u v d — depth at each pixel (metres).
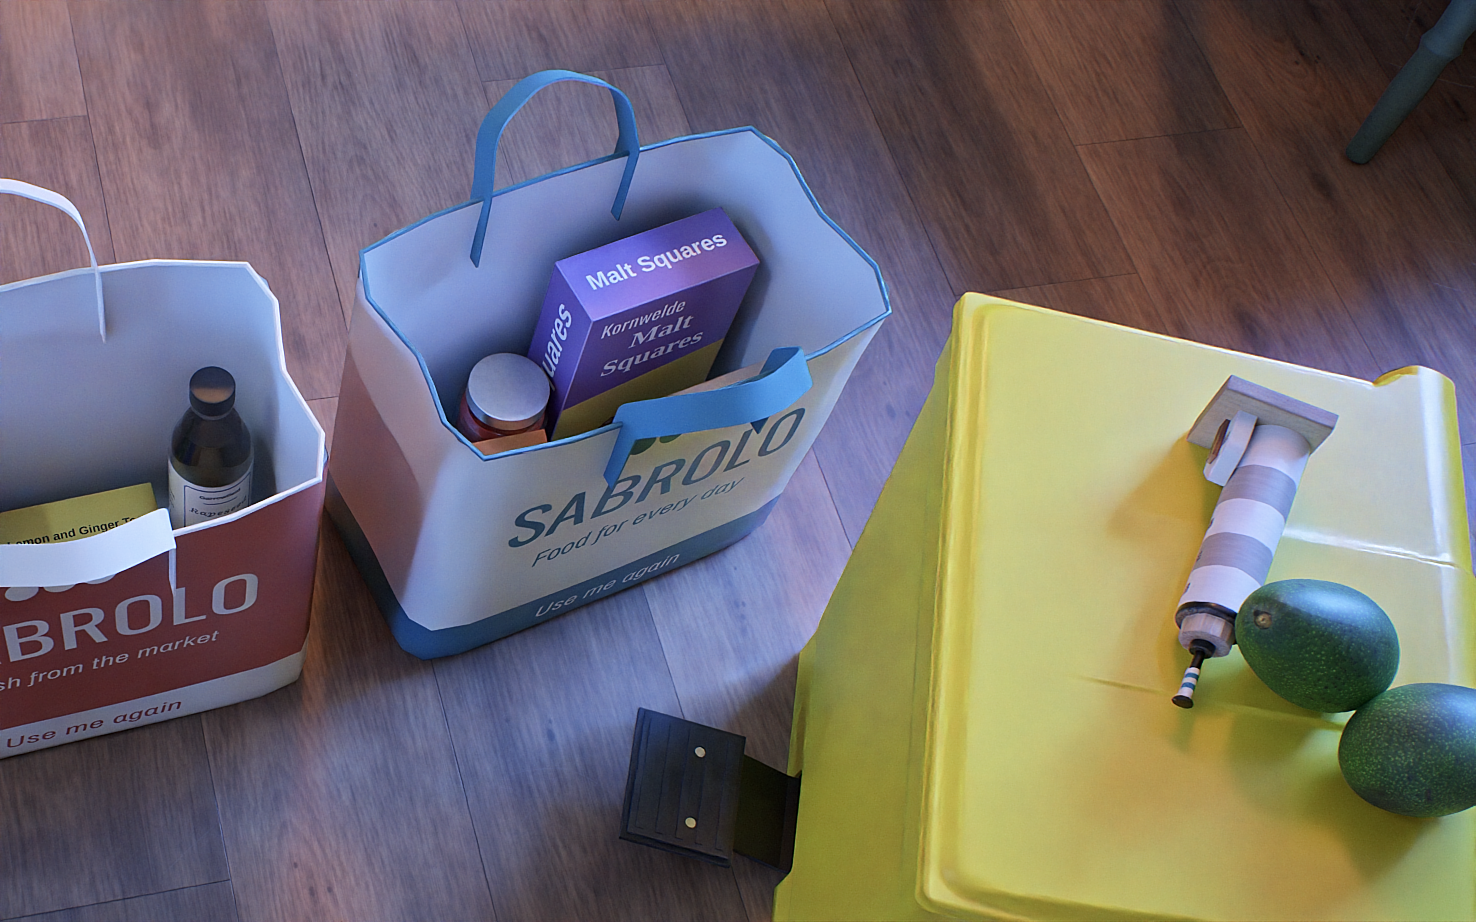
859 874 1.091
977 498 1.020
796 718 1.437
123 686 1.306
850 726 1.211
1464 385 1.680
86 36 1.727
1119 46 1.852
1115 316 1.681
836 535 1.537
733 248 1.350
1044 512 1.015
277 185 1.662
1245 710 0.956
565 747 1.420
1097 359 1.068
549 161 1.706
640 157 1.300
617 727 1.432
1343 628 0.897
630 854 1.382
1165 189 1.763
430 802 1.387
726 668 1.466
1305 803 0.931
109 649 1.242
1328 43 1.883
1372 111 1.766
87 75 1.704
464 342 1.416
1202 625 0.944
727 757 1.362
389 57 1.750
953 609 0.988
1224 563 0.956
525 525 1.265
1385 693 0.912
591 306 1.312
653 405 1.138
